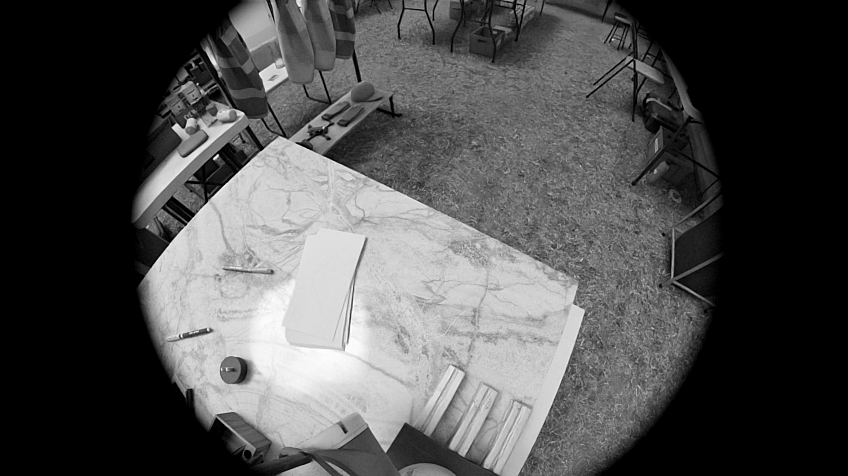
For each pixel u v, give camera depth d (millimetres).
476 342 417
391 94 1726
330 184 602
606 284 1204
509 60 2464
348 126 1544
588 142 1768
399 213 554
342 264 482
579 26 3395
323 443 169
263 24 2950
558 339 413
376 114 1946
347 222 545
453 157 1674
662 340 1030
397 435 317
